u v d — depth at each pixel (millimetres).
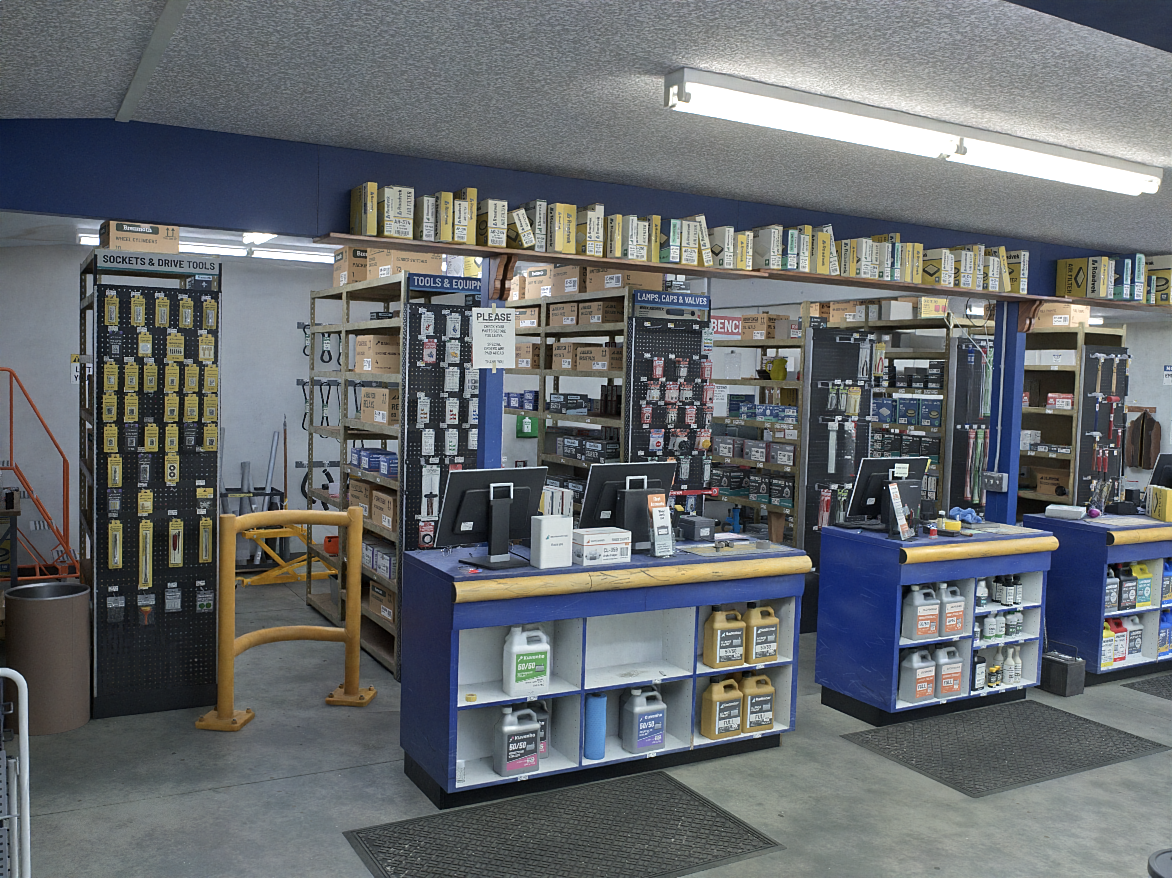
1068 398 8913
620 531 4630
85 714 5209
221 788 4489
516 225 4600
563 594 4437
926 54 2963
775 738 5212
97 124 4004
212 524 5510
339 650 6750
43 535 8638
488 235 4580
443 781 4299
